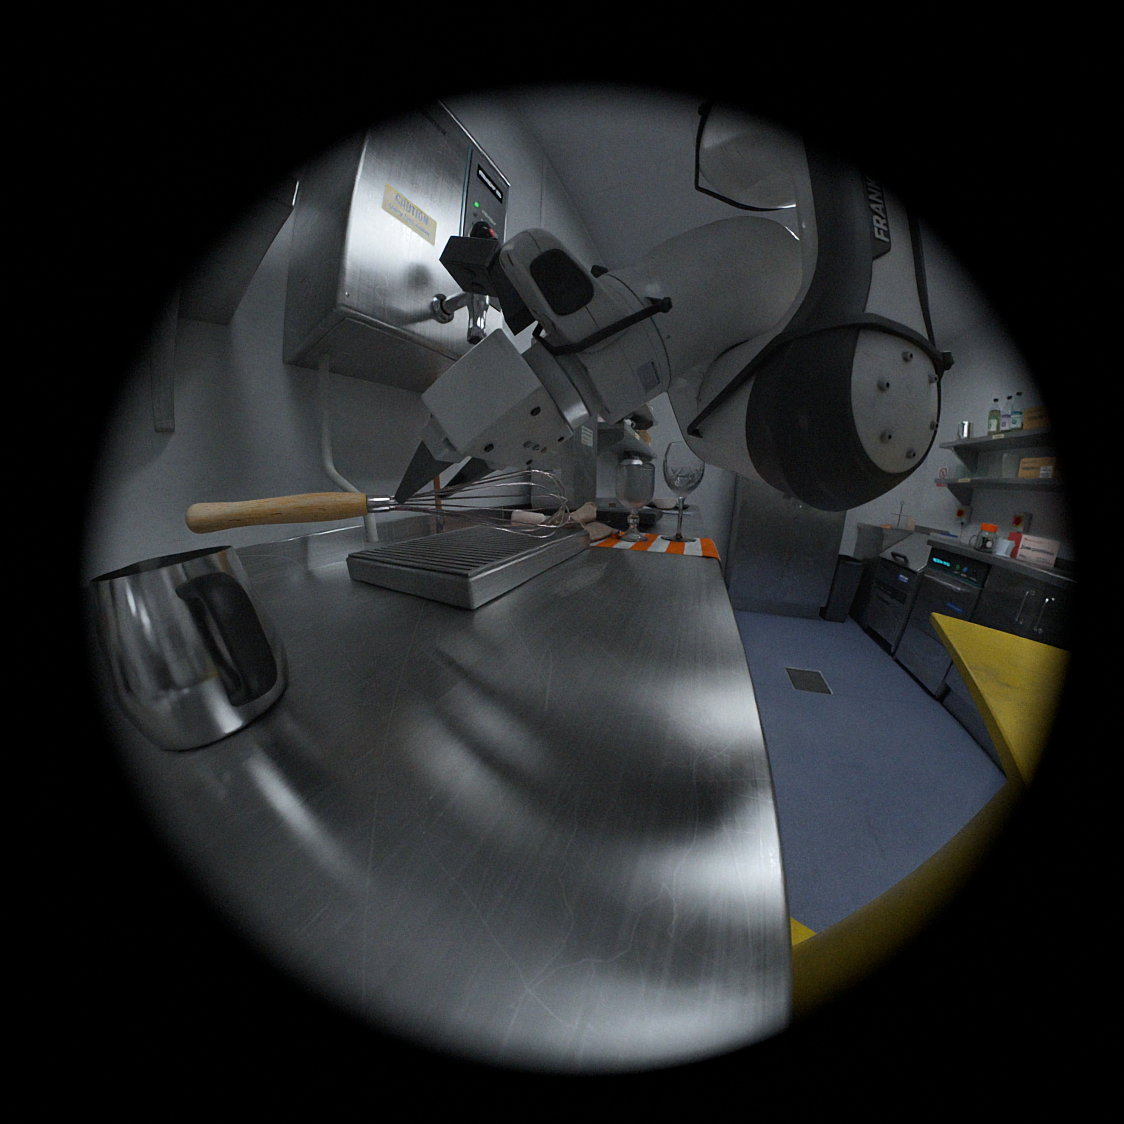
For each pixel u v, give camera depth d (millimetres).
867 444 79
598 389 146
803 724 1093
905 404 67
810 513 1918
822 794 751
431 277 304
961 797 531
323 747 100
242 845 51
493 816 84
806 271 75
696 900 56
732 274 108
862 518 2057
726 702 141
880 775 749
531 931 50
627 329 125
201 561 84
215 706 82
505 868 67
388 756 103
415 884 58
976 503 1167
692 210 884
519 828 81
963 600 927
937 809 538
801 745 983
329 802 77
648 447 1799
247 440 279
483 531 506
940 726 864
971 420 1119
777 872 59
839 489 99
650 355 136
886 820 583
